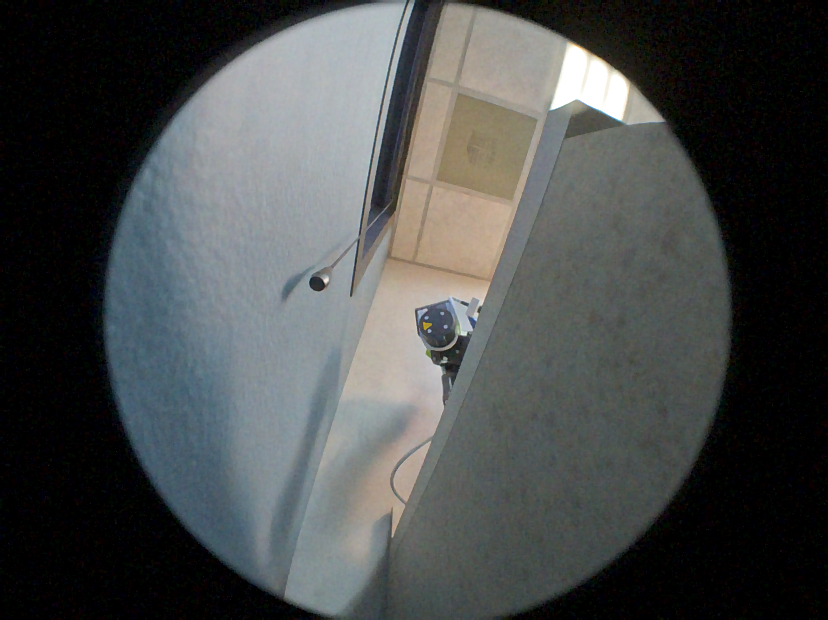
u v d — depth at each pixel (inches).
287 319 7.79
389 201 53.90
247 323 5.41
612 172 4.09
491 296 8.55
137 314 2.59
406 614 9.29
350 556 15.33
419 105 63.53
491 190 74.79
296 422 11.07
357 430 24.45
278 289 6.70
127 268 2.32
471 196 73.16
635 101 60.92
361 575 14.46
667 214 2.98
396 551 14.00
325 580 13.67
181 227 3.04
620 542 2.56
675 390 2.55
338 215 11.24
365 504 18.66
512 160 69.54
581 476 3.57
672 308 2.78
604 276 4.00
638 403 2.99
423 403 29.64
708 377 2.18
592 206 4.52
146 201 2.36
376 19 8.33
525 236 7.01
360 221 17.30
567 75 59.71
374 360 34.47
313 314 10.60
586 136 4.92
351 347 28.40
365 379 30.90
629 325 3.37
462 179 73.59
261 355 6.41
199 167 3.07
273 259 6.04
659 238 3.08
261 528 8.07
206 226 3.53
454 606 5.88
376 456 22.53
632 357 3.22
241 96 3.38
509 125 65.78
